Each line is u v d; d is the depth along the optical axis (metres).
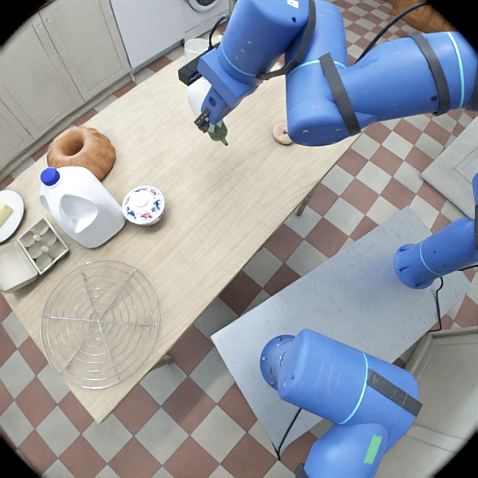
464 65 0.251
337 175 1.762
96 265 0.736
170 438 1.209
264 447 1.201
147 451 1.183
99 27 1.545
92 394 0.617
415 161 1.825
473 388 0.819
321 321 0.797
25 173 0.848
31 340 1.353
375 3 2.703
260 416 0.702
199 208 0.805
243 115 0.943
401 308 0.812
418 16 2.385
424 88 0.289
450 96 0.283
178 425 1.232
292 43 0.374
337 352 0.384
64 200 0.592
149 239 0.767
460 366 0.970
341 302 0.818
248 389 0.727
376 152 1.842
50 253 0.720
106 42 1.658
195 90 0.621
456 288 0.835
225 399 1.280
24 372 1.290
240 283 1.491
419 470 0.729
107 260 0.723
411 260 0.794
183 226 0.783
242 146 0.892
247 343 0.772
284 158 0.876
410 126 1.950
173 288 0.717
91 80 1.768
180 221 0.789
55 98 1.646
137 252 0.752
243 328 0.787
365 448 0.335
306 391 0.361
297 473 0.376
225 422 1.242
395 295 0.827
